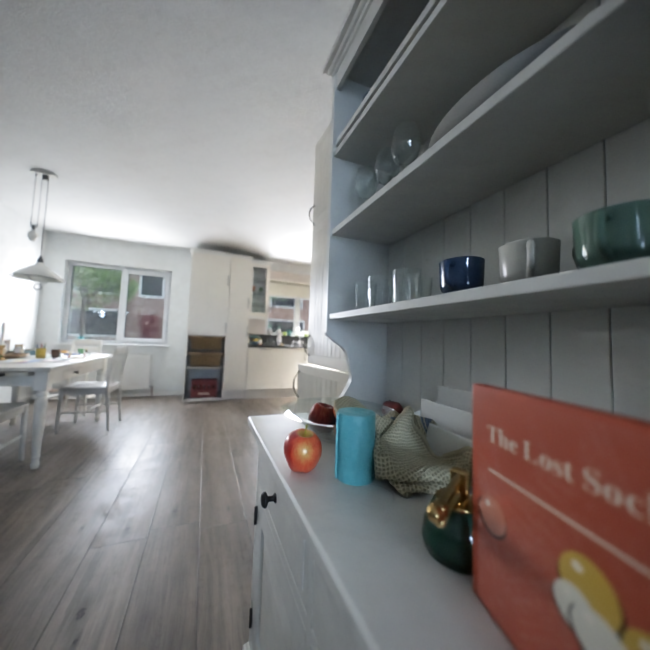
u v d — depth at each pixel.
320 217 1.791
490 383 0.648
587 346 0.488
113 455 2.371
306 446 0.520
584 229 0.344
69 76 1.684
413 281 0.912
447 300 0.481
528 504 0.226
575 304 0.438
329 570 0.312
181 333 4.945
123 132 2.137
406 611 0.263
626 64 0.354
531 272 0.408
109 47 1.504
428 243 0.859
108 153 2.394
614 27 0.314
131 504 1.700
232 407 4.136
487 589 0.266
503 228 0.641
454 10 0.540
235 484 1.975
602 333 0.470
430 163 0.562
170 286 5.035
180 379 4.904
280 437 0.716
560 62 0.354
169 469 2.160
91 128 2.107
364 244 1.011
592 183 0.495
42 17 1.371
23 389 3.994
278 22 1.356
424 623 0.253
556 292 0.350
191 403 4.289
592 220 0.335
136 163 2.520
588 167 0.501
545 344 0.548
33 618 1.008
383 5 0.745
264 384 4.837
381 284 1.029
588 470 0.182
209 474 2.104
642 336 0.427
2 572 1.193
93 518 1.560
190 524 1.539
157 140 2.211
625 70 0.362
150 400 4.387
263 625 0.694
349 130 0.880
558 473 0.202
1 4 1.323
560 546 0.198
